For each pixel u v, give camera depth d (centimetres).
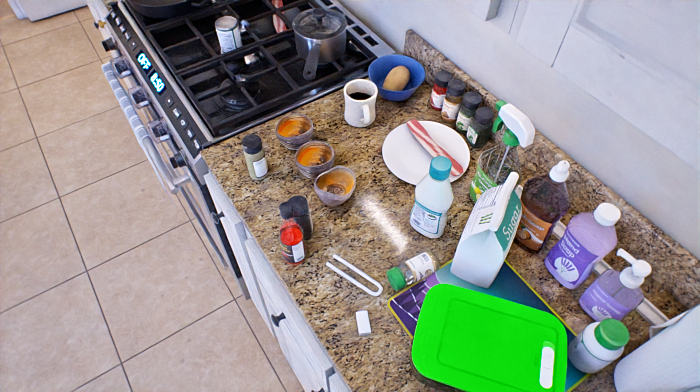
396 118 123.5
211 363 175.8
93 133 245.4
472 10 61.5
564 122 99.6
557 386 75.9
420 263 92.9
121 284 194.6
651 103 46.8
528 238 96.3
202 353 178.0
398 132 118.5
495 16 61.0
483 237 84.4
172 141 136.7
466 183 110.8
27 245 205.4
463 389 76.3
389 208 106.4
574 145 100.2
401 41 136.6
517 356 78.8
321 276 96.3
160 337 181.5
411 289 94.3
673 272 91.1
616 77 48.7
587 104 92.8
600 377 84.6
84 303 189.6
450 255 99.3
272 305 120.0
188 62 137.6
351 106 116.3
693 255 88.1
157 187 224.6
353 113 118.0
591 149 96.9
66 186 224.7
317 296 93.6
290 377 172.9
